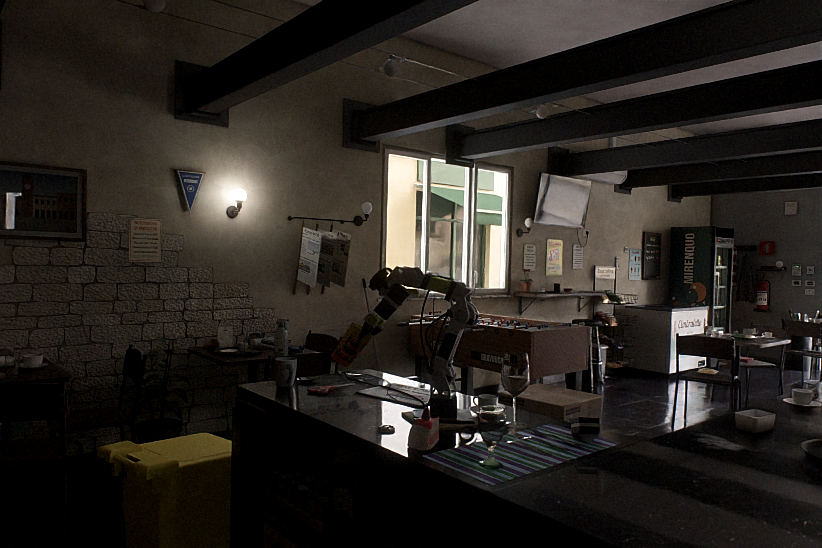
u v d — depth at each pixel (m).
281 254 4.788
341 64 5.085
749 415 1.852
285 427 2.358
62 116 3.781
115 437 4.039
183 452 2.386
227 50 4.447
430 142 5.754
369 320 1.787
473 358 4.953
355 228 5.234
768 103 3.774
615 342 7.396
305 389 2.205
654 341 7.644
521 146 5.297
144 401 3.972
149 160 4.123
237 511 2.233
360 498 1.711
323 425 1.777
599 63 3.342
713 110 4.032
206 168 4.378
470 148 5.778
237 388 2.243
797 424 1.890
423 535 1.721
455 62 5.927
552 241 6.999
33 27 3.666
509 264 6.585
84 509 3.157
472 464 1.437
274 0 4.673
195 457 2.331
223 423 4.521
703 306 8.140
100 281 3.941
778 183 7.698
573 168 6.773
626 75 3.219
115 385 4.022
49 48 3.723
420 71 5.644
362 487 1.714
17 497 3.374
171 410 4.271
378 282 1.854
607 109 4.645
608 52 3.299
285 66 3.220
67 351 3.834
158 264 4.180
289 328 4.857
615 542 1.056
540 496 1.254
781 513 1.199
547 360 4.632
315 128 4.946
